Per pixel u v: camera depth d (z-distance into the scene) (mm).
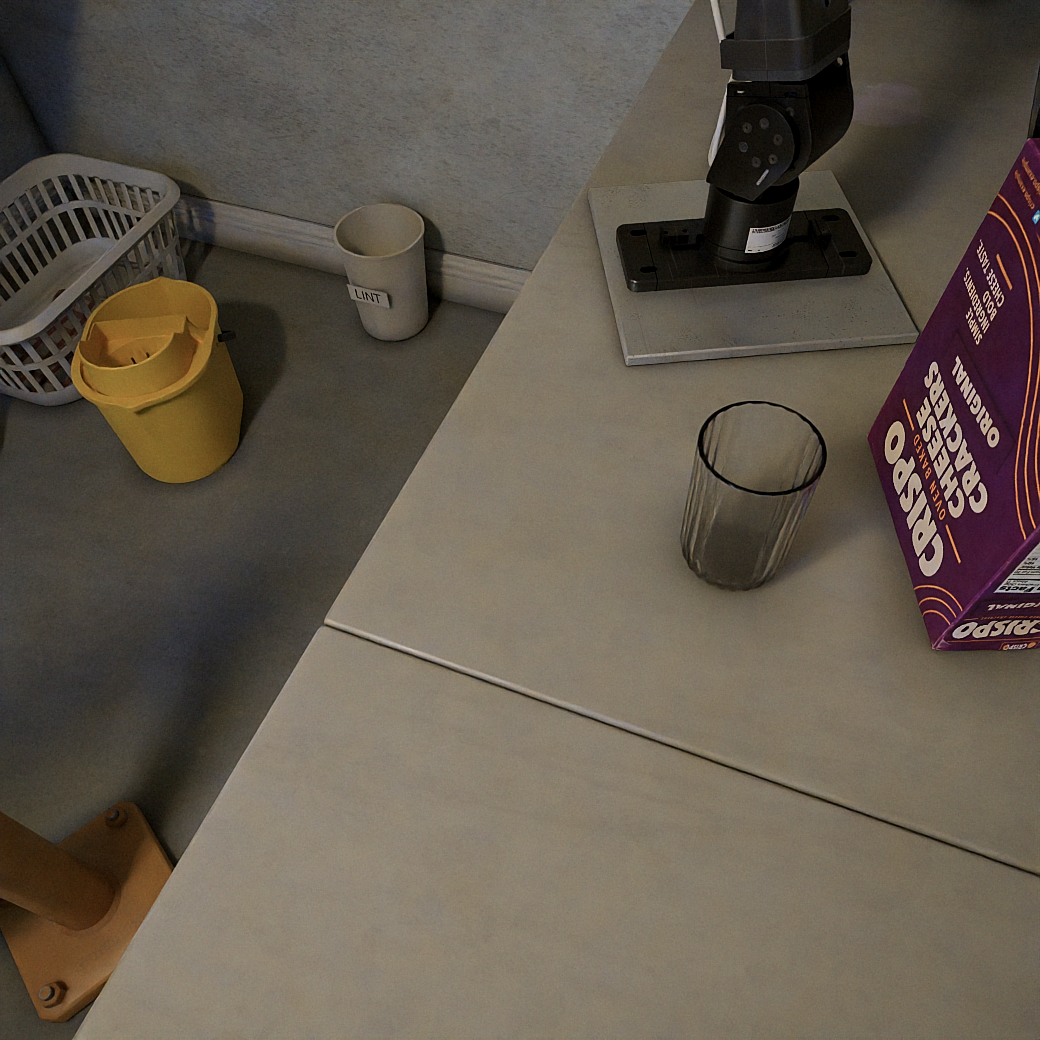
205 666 1501
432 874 415
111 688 1481
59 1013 1158
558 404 598
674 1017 376
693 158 775
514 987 385
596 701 465
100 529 1687
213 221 2163
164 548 1655
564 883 410
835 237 668
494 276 1956
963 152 768
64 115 2087
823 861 413
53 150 2199
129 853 1282
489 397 604
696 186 732
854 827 422
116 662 1511
